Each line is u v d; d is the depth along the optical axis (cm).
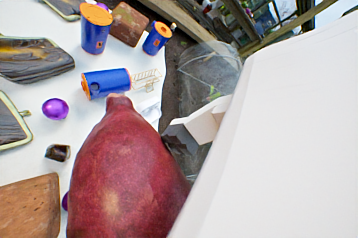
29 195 11.8
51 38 21.0
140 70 35.5
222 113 5.1
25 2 20.1
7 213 11.0
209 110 5.9
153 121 34.2
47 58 17.9
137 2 40.6
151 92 36.2
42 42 18.9
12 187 11.5
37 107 17.5
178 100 43.7
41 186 12.5
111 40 30.9
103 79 22.1
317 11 125.9
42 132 17.3
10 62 15.2
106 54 29.2
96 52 26.1
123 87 26.1
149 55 39.0
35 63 16.7
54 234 13.8
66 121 20.3
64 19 23.4
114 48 31.1
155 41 34.1
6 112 14.9
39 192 12.3
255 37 172.8
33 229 11.6
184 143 6.4
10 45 16.4
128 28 29.1
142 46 37.4
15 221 11.1
